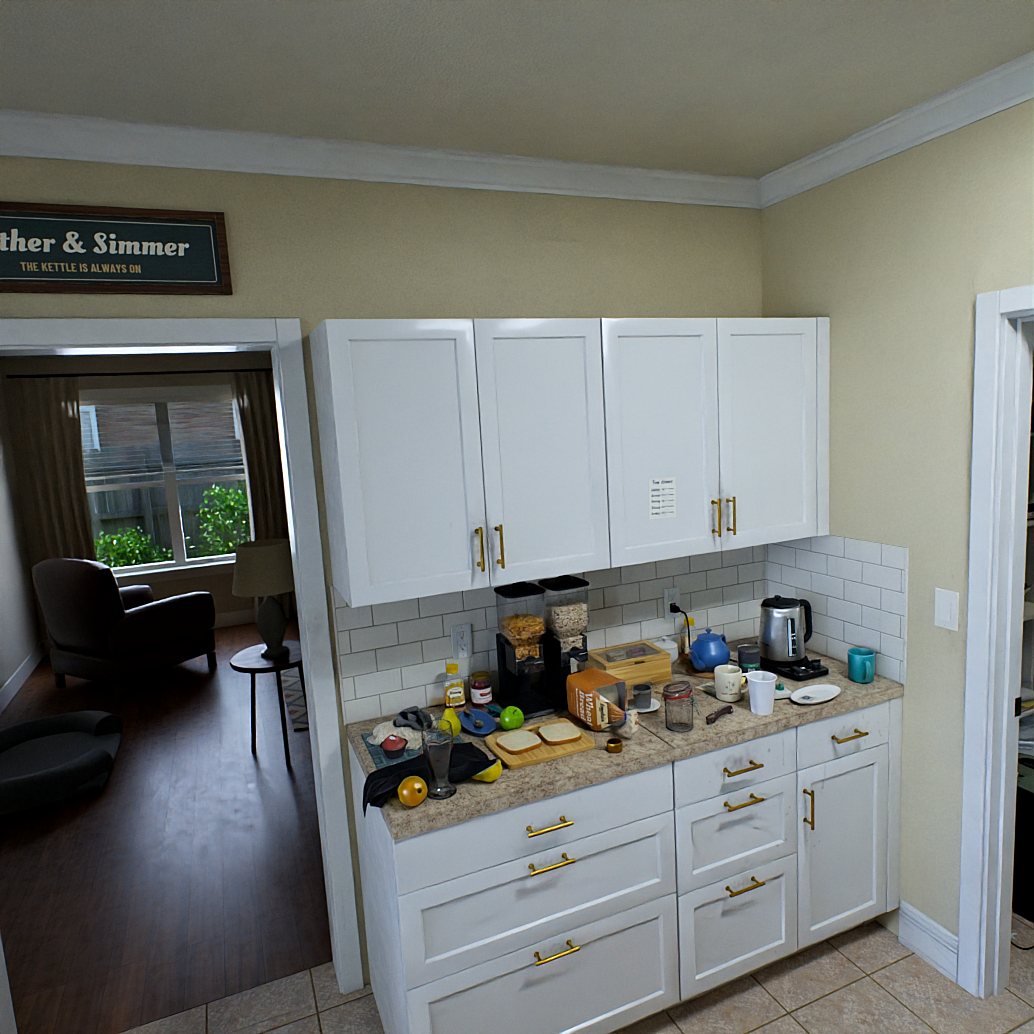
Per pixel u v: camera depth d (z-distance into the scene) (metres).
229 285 1.998
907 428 2.228
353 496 1.888
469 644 2.399
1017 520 2.007
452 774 1.875
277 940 2.623
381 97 1.777
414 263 2.212
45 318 1.843
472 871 1.796
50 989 2.451
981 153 1.934
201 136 1.901
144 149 1.884
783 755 2.168
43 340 1.845
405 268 2.203
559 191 2.367
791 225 2.572
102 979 2.483
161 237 1.931
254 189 2.016
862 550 2.425
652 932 2.052
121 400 6.361
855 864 2.355
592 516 2.179
